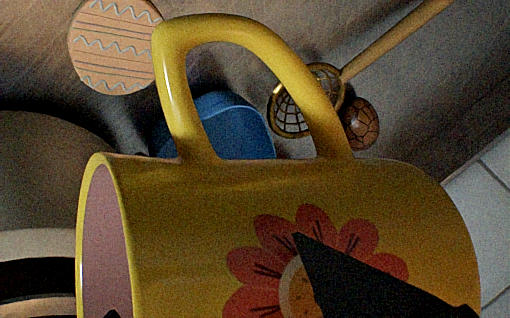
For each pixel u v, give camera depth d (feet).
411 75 2.027
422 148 2.276
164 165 0.516
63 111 1.545
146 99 1.635
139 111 1.649
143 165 0.504
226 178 0.517
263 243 0.474
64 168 1.295
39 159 1.279
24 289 1.110
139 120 1.667
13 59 1.397
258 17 1.628
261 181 0.525
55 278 1.160
